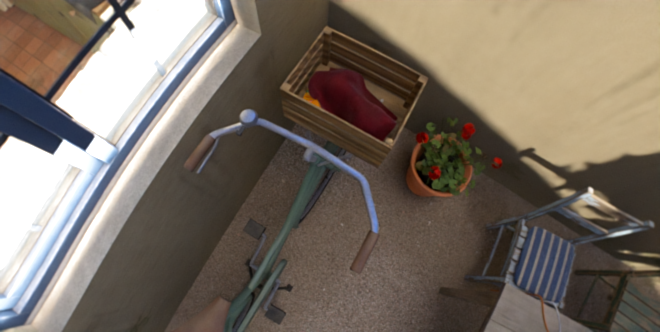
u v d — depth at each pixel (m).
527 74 1.154
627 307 1.365
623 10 0.735
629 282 1.402
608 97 0.986
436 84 1.556
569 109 1.154
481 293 1.336
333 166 1.232
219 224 1.726
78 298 0.798
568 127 1.237
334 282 1.835
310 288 1.823
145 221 0.979
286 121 1.882
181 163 1.022
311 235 1.908
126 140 0.854
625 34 0.781
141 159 0.922
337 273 1.850
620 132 1.071
